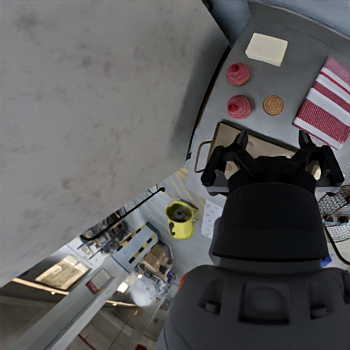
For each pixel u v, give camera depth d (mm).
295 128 344
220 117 344
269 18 300
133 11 84
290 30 316
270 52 296
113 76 115
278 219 51
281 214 54
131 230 1558
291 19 274
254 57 312
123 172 189
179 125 431
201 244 1362
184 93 390
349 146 347
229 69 269
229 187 98
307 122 327
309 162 148
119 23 72
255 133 347
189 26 255
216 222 476
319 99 326
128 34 105
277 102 331
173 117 379
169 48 237
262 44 294
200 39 331
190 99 441
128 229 1580
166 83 288
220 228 54
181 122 438
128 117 190
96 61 63
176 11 183
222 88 336
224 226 53
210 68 477
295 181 102
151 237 1122
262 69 330
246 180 103
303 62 326
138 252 646
